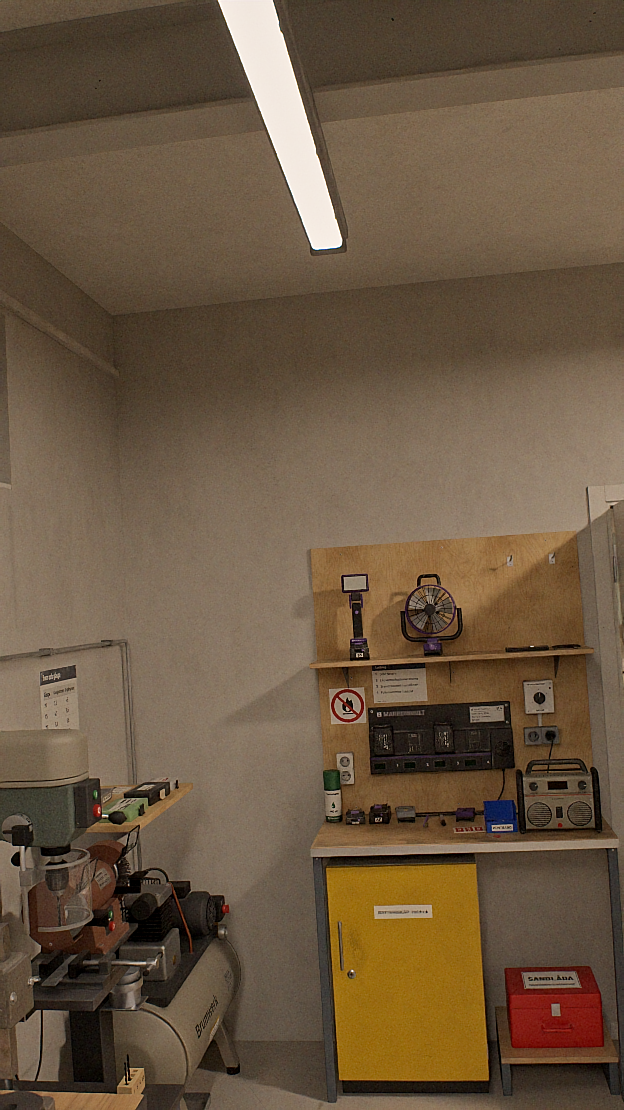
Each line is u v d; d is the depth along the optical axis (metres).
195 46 1.925
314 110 1.838
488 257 3.469
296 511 3.736
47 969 1.920
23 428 2.957
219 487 3.784
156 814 2.921
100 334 3.721
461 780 3.591
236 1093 3.267
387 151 2.587
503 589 3.599
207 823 3.735
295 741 3.699
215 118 1.900
